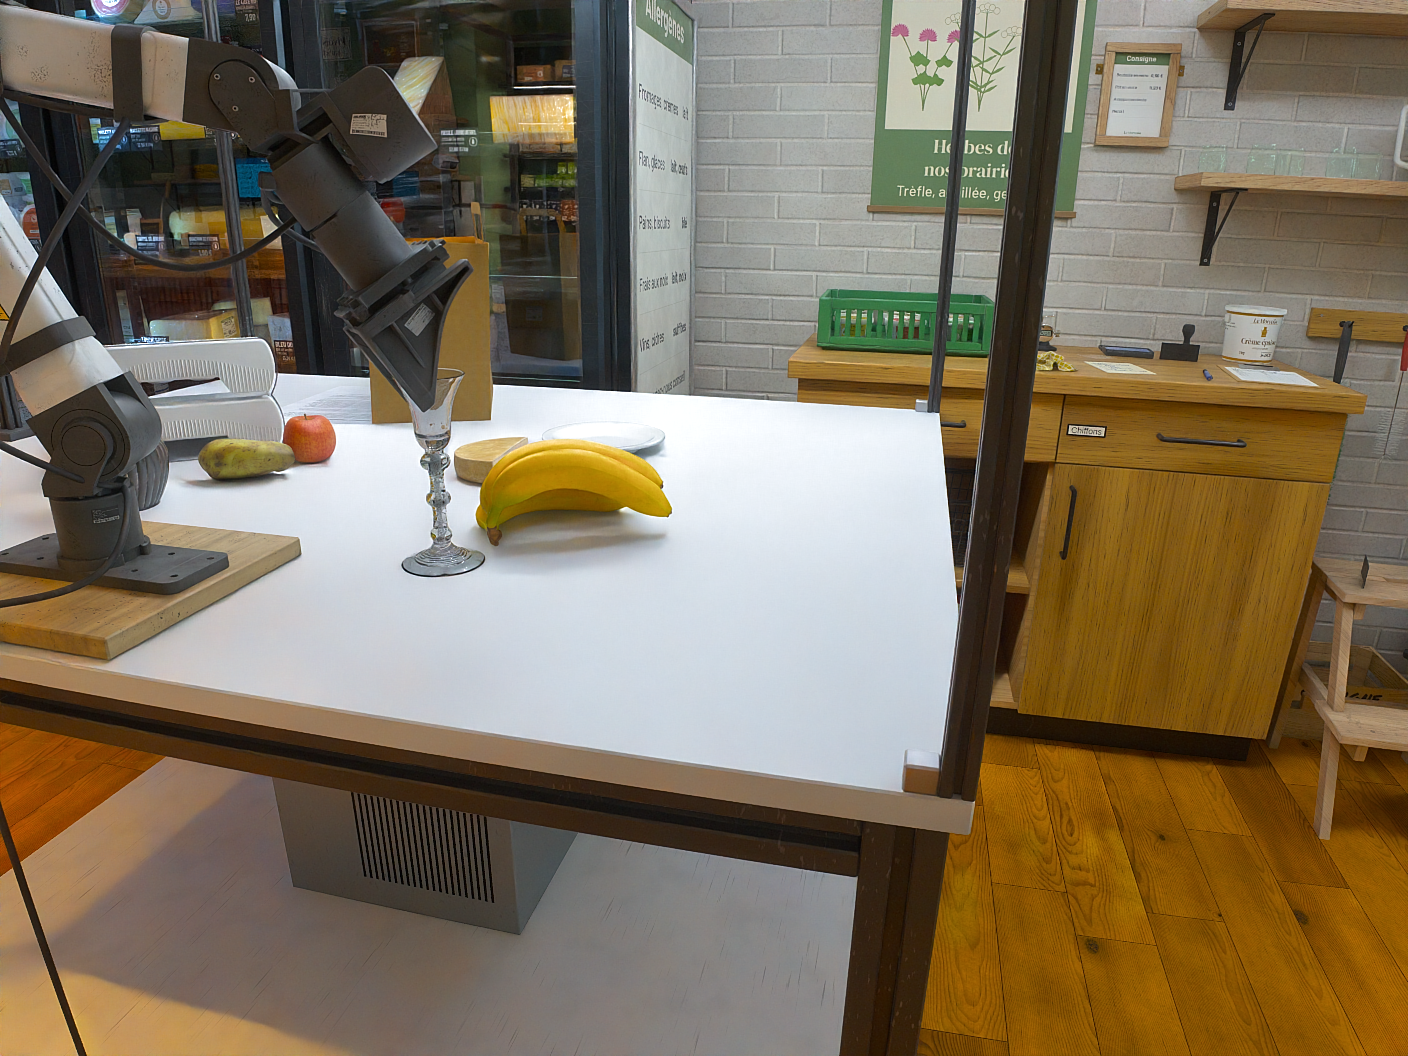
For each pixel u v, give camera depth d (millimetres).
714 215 2349
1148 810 1889
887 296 2264
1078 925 1570
